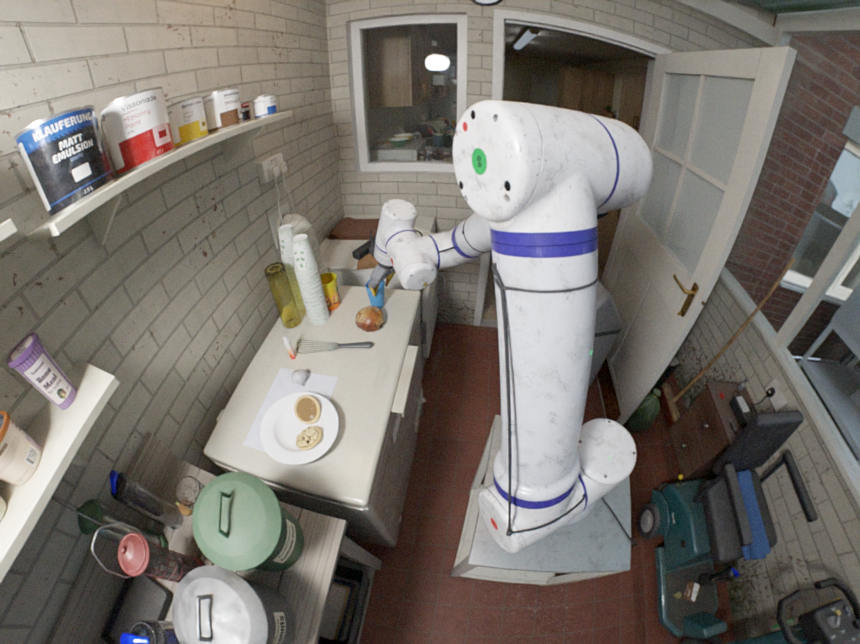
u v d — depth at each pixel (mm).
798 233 1175
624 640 743
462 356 2150
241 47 662
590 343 357
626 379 1544
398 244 830
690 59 682
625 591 938
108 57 279
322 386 928
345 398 899
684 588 777
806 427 647
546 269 309
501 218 304
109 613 284
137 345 577
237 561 369
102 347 463
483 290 2149
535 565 599
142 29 316
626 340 1600
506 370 376
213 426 890
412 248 816
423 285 855
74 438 269
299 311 1192
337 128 1528
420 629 933
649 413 1509
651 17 771
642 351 1401
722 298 1408
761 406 972
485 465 1144
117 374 508
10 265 222
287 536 479
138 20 294
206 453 732
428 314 1639
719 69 551
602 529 642
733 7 531
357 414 860
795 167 922
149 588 376
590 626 845
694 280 964
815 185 911
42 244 282
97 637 229
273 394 900
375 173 1718
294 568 510
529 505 451
